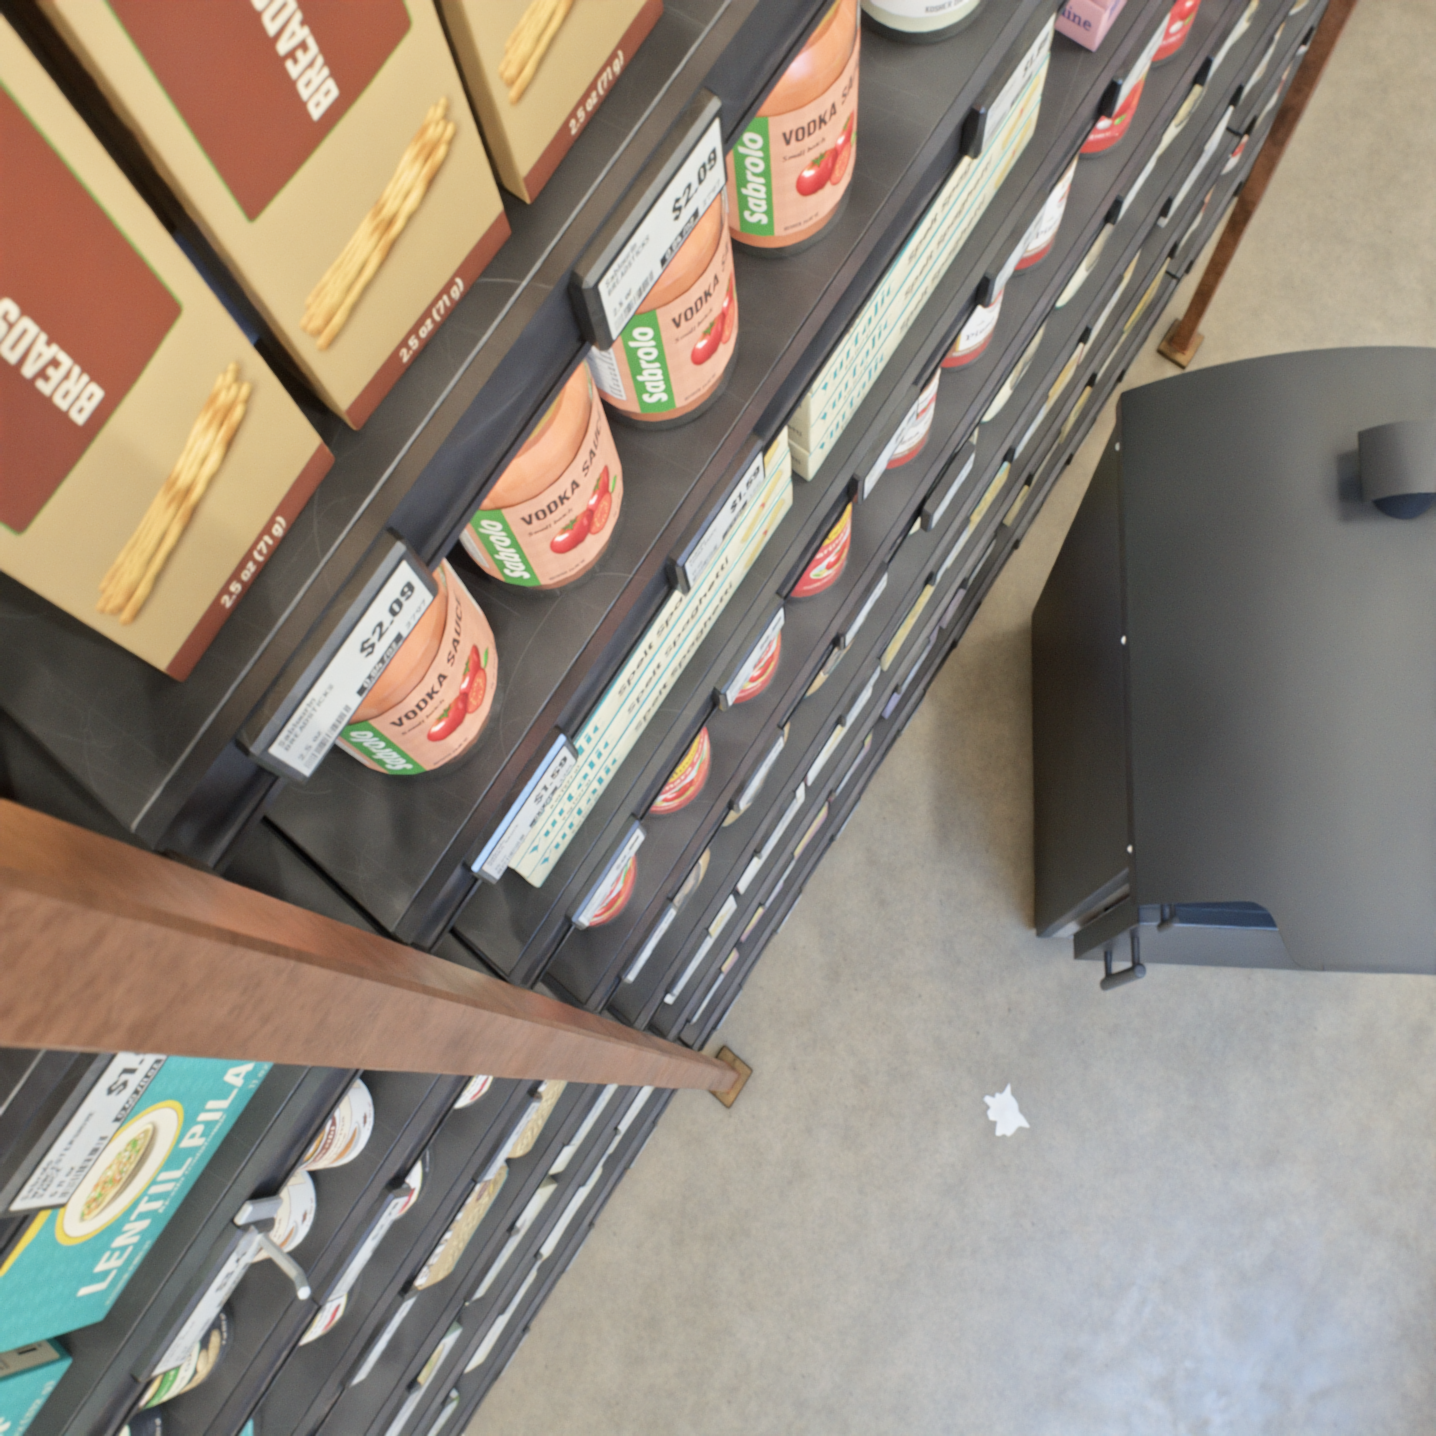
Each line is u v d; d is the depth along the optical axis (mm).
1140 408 1370
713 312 518
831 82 506
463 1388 1701
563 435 466
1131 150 1093
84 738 340
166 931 238
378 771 539
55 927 207
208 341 285
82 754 339
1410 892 1160
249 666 341
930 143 598
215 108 252
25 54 214
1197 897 1229
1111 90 844
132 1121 449
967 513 1313
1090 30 823
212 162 259
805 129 516
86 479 272
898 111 604
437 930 571
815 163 538
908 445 1011
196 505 308
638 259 378
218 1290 536
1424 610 1217
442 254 340
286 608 344
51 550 274
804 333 582
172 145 249
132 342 265
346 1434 1127
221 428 303
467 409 353
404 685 459
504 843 554
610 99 371
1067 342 1341
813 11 415
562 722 572
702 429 575
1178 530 1315
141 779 336
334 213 296
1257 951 1573
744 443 574
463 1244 1127
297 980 302
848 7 495
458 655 486
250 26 248
